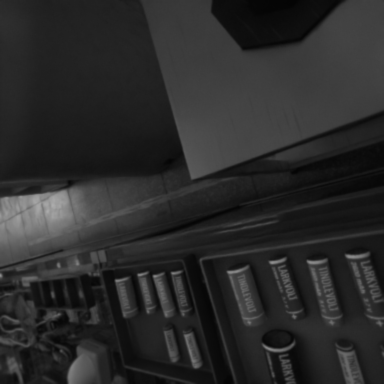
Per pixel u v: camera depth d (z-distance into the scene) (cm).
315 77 31.3
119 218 189.7
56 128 82.9
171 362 36.6
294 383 23.2
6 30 64.6
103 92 89.5
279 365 23.5
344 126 30.7
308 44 31.4
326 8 29.2
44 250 270.5
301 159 90.8
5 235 333.7
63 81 77.3
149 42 108.6
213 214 78.0
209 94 40.3
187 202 150.5
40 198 263.6
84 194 214.2
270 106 34.9
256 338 28.2
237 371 28.2
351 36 28.8
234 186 131.4
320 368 24.5
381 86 27.7
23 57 67.7
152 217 169.0
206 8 39.1
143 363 38.8
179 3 41.8
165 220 162.3
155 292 37.1
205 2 39.1
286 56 33.0
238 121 37.9
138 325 40.3
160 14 44.4
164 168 156.8
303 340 25.2
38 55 70.1
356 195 22.3
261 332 27.8
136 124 108.4
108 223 198.4
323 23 30.3
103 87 88.9
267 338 25.4
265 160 71.3
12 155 80.7
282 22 32.1
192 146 43.2
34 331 58.3
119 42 92.7
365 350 22.1
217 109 39.7
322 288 22.0
